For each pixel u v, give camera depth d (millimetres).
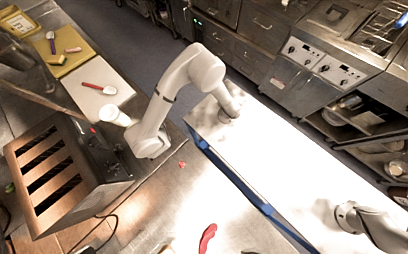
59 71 836
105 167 476
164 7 1866
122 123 661
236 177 1273
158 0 1966
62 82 817
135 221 547
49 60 827
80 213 436
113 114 586
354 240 477
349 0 958
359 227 439
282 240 501
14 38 949
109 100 751
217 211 545
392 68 743
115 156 593
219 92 339
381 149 1138
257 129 641
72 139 452
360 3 932
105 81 802
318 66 968
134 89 784
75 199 385
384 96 820
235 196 561
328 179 550
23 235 551
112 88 762
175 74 221
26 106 781
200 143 1409
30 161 434
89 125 599
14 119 754
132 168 624
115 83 792
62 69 840
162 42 2193
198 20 1563
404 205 1249
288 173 566
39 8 1138
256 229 517
